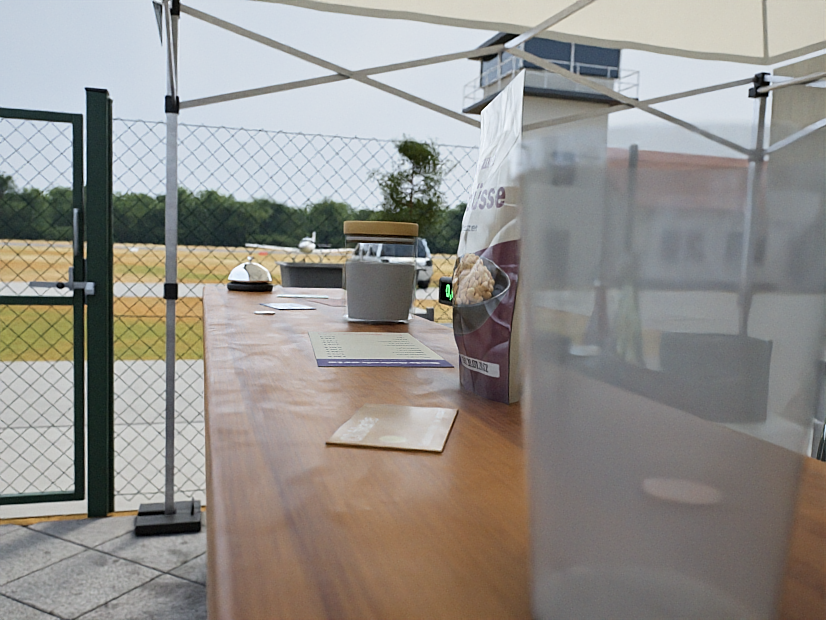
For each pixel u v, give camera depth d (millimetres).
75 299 3031
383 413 391
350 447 328
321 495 264
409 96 3190
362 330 776
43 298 2997
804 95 3507
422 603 187
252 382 470
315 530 232
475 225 466
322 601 186
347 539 226
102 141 2984
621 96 3484
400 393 452
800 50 3500
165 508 3061
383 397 438
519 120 414
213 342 645
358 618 178
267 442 331
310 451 319
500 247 435
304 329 766
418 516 247
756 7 3392
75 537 2907
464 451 328
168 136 2919
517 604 188
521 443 345
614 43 3462
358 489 272
